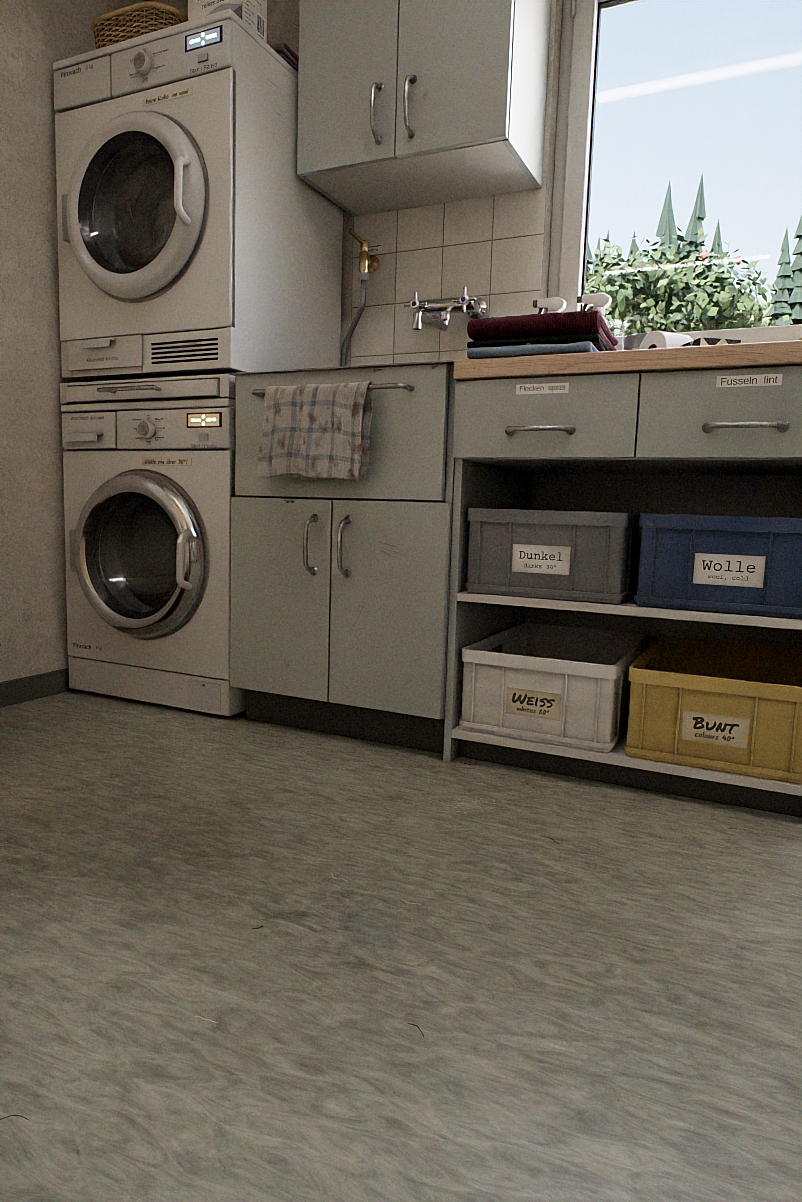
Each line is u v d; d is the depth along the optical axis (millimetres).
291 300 2147
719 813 1523
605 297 2001
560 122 2138
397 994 926
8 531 2106
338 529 1773
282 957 994
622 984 959
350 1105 752
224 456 1967
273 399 1790
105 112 2022
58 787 1552
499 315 2211
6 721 1994
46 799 1488
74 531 2182
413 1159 692
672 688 1557
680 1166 693
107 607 2141
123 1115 731
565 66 2118
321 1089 771
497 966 989
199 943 1020
